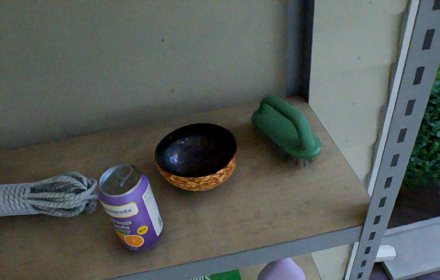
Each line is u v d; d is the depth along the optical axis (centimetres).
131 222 44.6
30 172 65.6
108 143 69.8
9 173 66.0
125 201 42.5
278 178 57.8
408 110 36.7
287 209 52.8
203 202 55.6
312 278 88.0
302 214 51.8
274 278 74.7
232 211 53.7
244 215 52.8
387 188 44.6
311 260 91.8
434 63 33.5
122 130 72.6
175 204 55.9
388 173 42.7
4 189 54.7
